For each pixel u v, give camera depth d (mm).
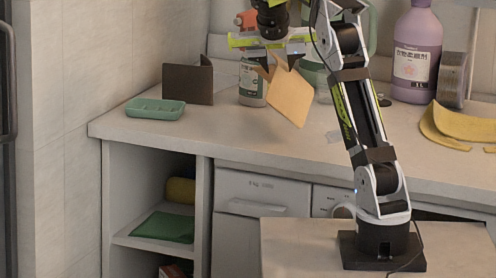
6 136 2534
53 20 2587
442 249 2369
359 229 2301
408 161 2607
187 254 2855
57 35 2610
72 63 2682
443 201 2581
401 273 2265
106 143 2842
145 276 3116
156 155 3072
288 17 2594
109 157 2850
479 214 2559
